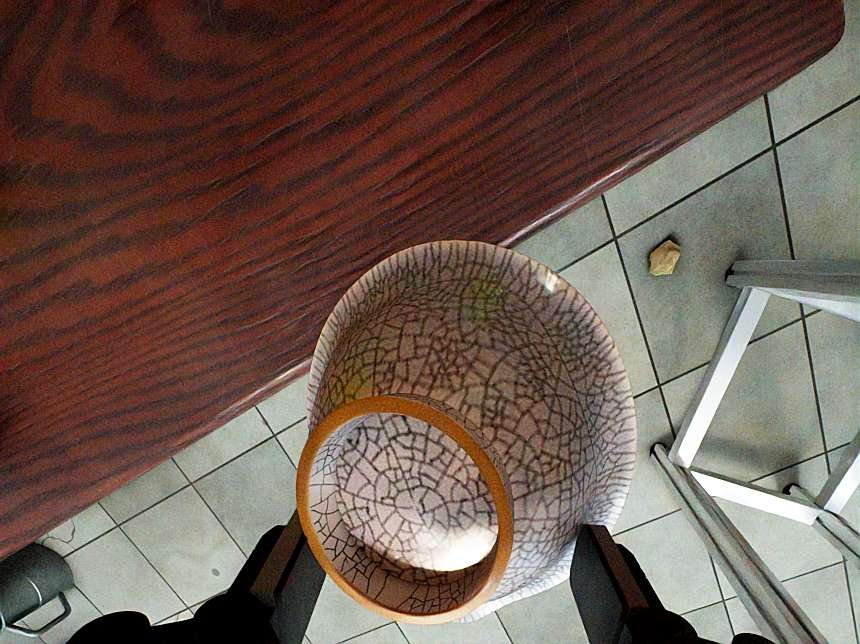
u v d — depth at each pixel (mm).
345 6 180
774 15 170
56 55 196
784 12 170
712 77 179
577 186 198
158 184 213
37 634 1275
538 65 182
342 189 207
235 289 229
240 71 192
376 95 191
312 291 226
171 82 196
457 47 182
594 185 198
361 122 196
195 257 225
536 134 192
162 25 188
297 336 236
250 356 243
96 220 222
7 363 258
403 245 214
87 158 211
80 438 274
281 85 193
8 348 254
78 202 219
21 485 292
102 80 198
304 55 188
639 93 183
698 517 786
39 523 304
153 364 250
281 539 112
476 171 199
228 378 249
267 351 241
